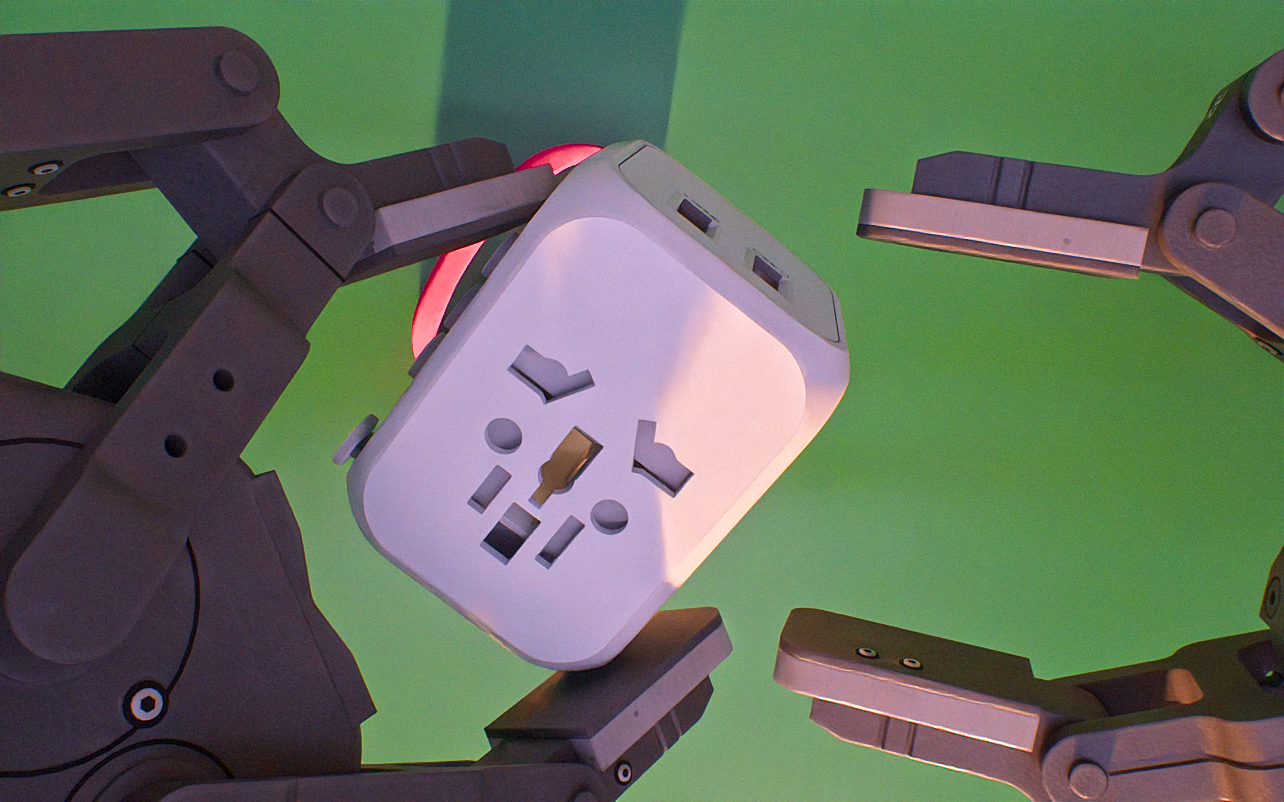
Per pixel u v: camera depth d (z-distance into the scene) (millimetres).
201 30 133
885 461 318
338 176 144
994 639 329
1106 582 331
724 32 299
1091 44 311
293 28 285
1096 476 327
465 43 291
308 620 131
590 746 159
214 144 137
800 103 303
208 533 123
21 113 116
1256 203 147
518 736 168
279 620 127
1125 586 332
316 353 296
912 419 318
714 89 300
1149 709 175
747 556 317
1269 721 148
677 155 301
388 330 297
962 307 316
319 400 297
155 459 114
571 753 160
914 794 332
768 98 302
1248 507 334
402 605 306
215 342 122
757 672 321
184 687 118
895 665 168
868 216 162
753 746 324
